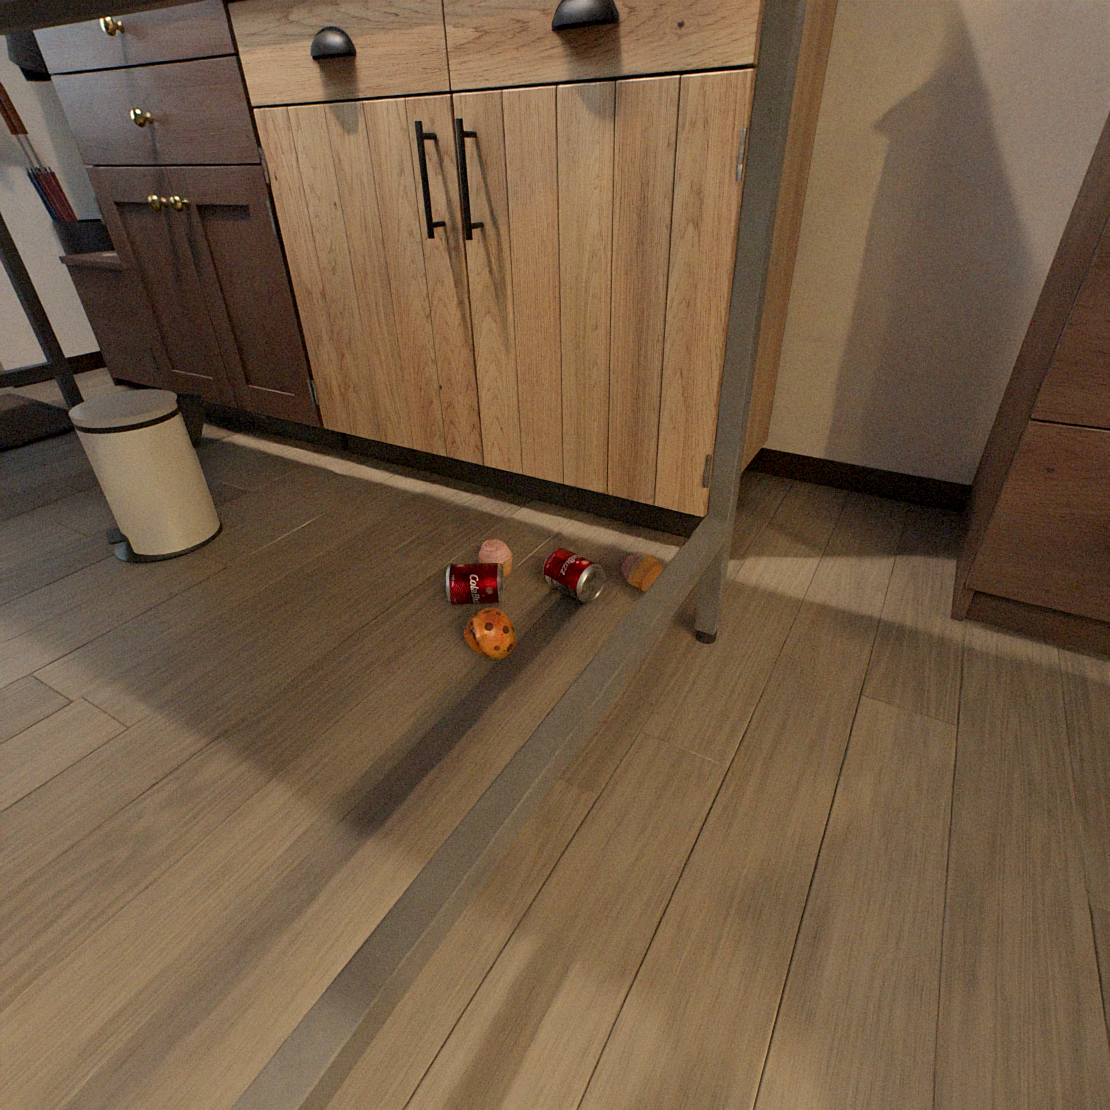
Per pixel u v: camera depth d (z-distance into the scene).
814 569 1.148
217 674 0.945
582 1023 0.554
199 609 1.086
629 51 0.864
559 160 0.978
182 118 1.330
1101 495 0.826
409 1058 0.536
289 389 1.576
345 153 1.167
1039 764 0.776
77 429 1.108
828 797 0.743
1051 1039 0.541
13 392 2.163
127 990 0.587
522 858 0.687
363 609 1.075
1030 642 0.967
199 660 0.973
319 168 1.212
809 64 1.005
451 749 0.817
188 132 1.340
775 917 0.628
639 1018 0.557
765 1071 0.524
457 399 1.305
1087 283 0.740
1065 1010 0.559
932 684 0.895
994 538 0.913
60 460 1.655
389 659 0.968
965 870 0.665
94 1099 0.521
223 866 0.686
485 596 1.045
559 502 1.373
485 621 0.918
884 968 0.587
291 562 1.208
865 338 1.258
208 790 0.771
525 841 0.704
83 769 0.802
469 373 1.258
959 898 0.640
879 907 0.634
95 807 0.754
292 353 1.496
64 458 1.666
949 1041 0.540
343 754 0.813
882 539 1.234
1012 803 0.731
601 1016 0.559
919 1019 0.553
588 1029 0.551
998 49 0.990
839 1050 0.535
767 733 0.828
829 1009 0.560
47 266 2.199
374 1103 0.512
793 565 1.161
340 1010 0.373
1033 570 0.907
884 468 1.354
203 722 0.864
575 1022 0.555
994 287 1.121
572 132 0.949
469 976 0.588
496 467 1.337
